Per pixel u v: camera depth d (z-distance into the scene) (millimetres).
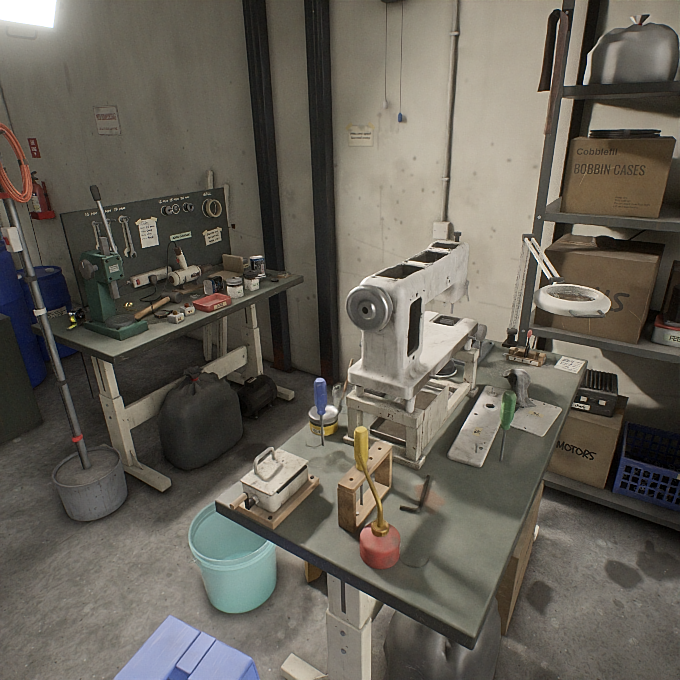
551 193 2109
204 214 2722
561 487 2059
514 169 2156
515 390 1449
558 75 1456
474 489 1131
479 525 1030
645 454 2226
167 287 2601
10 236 1684
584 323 1805
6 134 1585
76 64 3517
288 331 3282
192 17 2812
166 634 1158
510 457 1234
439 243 1364
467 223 2359
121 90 3355
